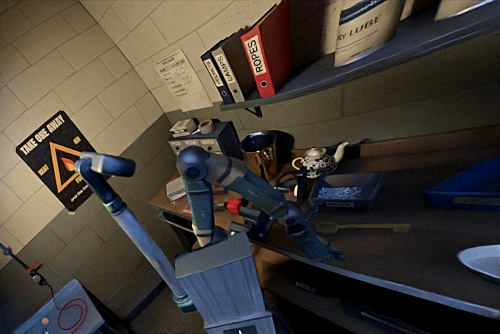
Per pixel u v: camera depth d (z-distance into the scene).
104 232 1.714
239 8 0.695
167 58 1.167
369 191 0.641
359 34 0.503
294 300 1.004
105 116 1.514
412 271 0.493
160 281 2.027
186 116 1.474
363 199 0.586
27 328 1.678
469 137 0.600
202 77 1.084
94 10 1.234
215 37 0.830
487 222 0.502
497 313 0.428
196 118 1.403
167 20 0.942
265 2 0.645
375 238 0.559
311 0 0.592
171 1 0.846
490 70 0.539
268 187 0.490
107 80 1.458
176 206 1.440
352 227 0.585
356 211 0.622
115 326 1.876
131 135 1.606
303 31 0.632
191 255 0.623
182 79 1.217
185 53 1.038
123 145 1.604
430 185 0.588
